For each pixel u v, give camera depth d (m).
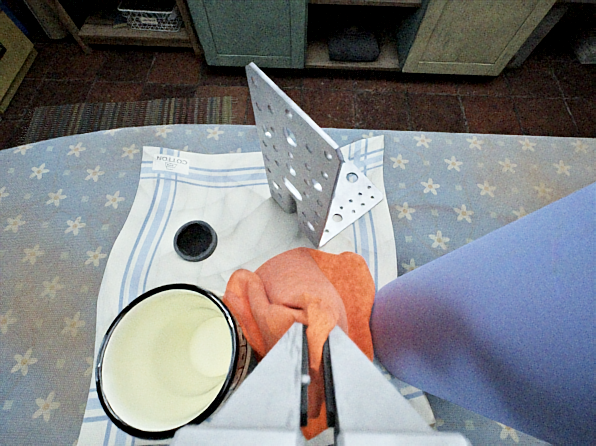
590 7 1.690
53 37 1.679
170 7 1.657
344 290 0.271
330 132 0.364
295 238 0.307
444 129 1.475
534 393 0.093
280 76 1.613
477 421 0.244
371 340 0.246
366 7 1.694
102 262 0.295
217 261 0.296
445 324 0.135
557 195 0.331
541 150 0.356
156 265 0.293
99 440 0.235
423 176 0.340
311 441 0.236
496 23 1.255
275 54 1.436
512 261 0.102
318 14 1.664
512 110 1.531
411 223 0.316
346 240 0.306
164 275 0.290
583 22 1.769
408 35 1.386
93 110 1.496
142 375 0.182
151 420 0.155
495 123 1.494
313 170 0.178
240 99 1.542
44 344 0.264
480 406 0.133
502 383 0.106
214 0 1.213
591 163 0.349
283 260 0.207
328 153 0.153
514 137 0.366
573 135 1.468
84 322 0.272
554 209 0.099
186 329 0.239
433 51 1.388
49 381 0.252
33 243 0.302
